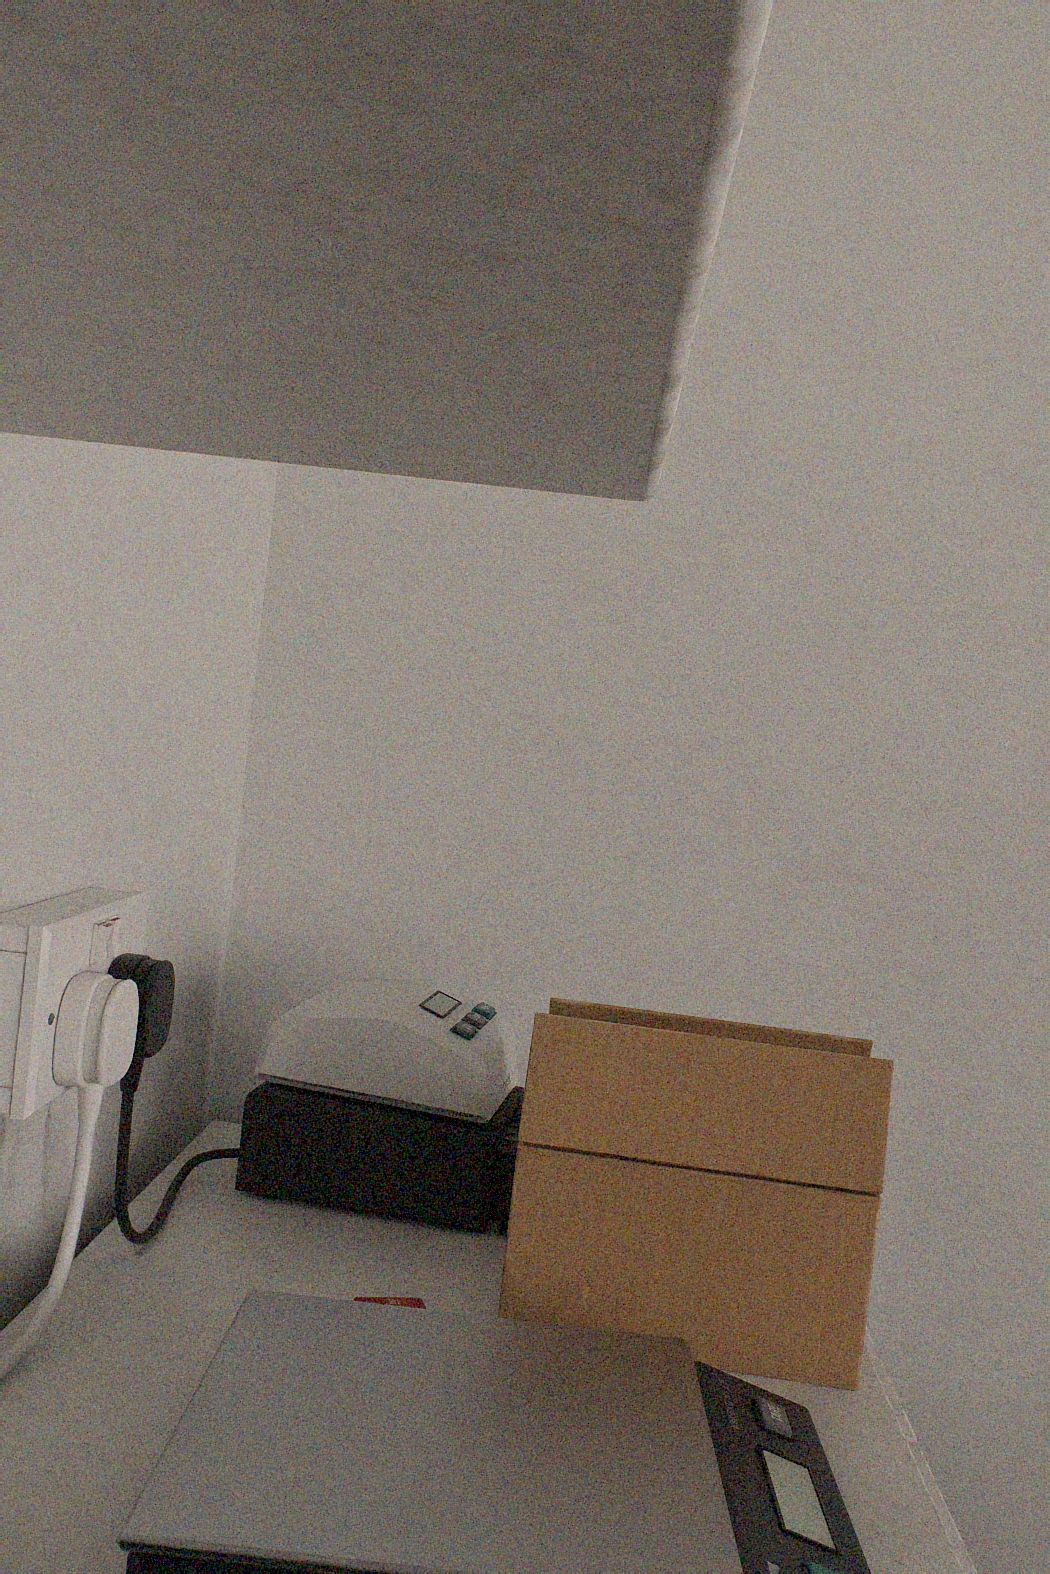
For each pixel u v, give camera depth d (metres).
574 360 0.226
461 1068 0.877
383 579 1.110
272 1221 0.864
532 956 1.114
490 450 0.309
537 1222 0.736
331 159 0.155
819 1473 0.600
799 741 1.101
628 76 0.127
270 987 1.123
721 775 1.104
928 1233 1.108
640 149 0.143
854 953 1.104
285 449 0.336
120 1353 0.672
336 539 1.111
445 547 1.108
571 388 0.245
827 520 1.096
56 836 0.737
